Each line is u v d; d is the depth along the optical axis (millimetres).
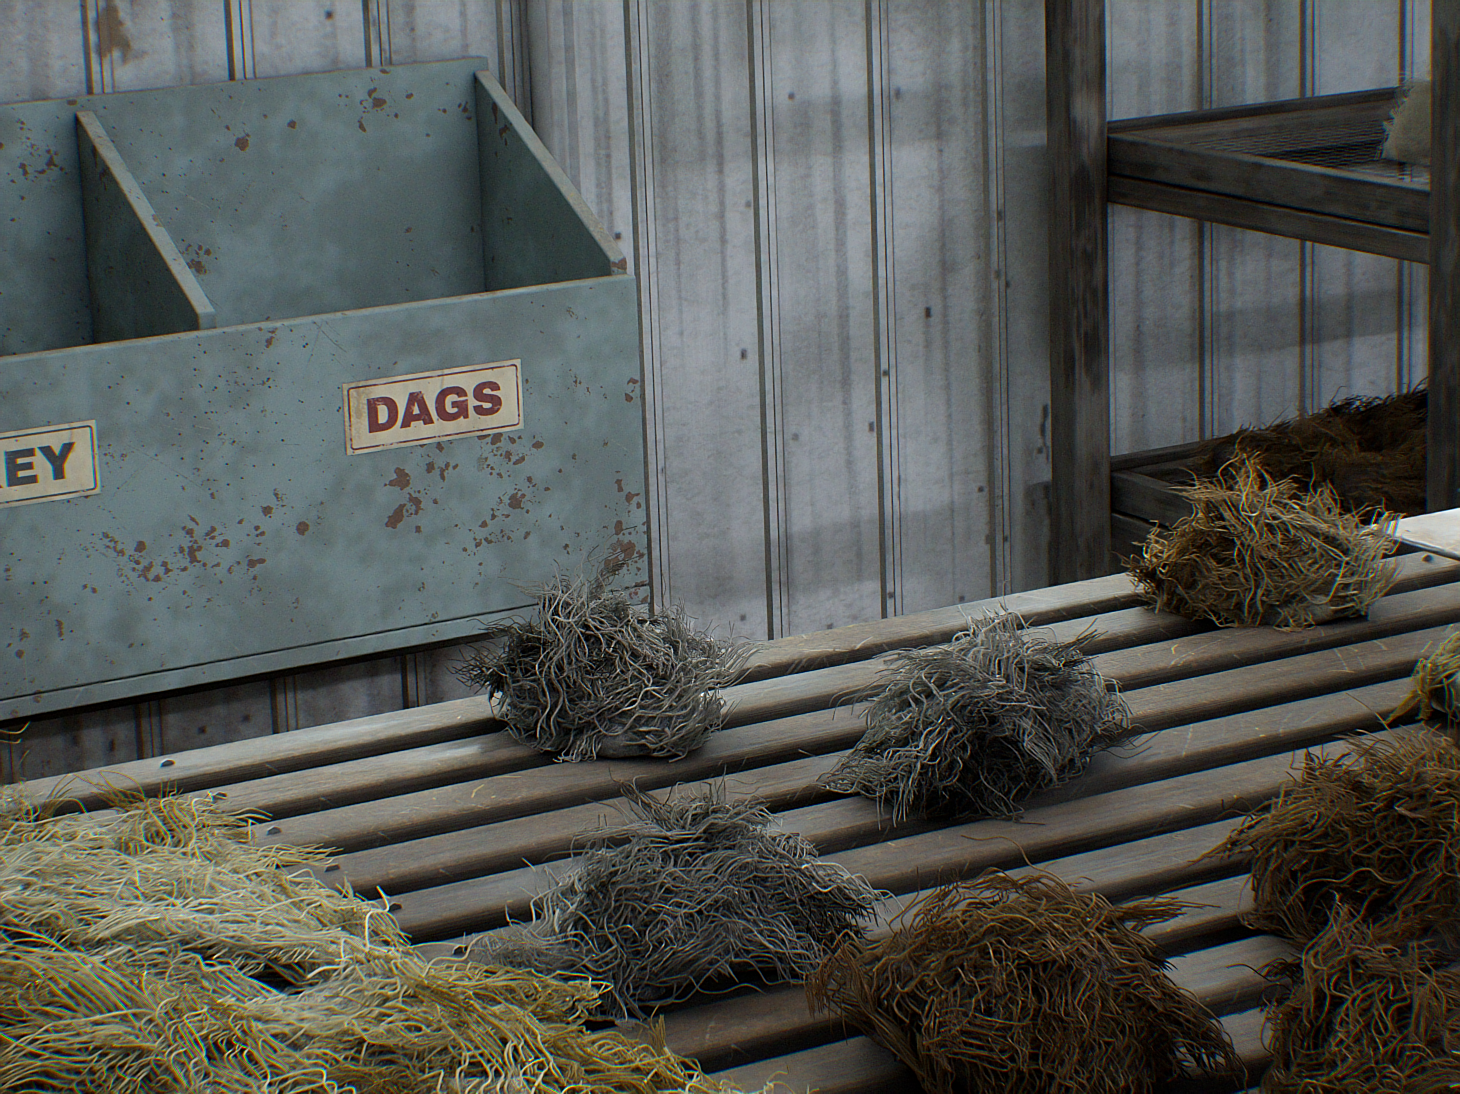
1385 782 1368
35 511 2741
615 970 1322
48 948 1106
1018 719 1530
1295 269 3622
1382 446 3295
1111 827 1508
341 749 1649
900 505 3444
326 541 2863
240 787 1595
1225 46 3529
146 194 2994
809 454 3384
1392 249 3060
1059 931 1236
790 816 1531
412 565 2904
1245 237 3584
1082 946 1215
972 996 1232
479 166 3134
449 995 1040
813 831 1511
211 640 2831
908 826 1527
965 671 1523
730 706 1610
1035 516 3523
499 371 2909
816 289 3354
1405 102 3265
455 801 1566
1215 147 3432
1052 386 3442
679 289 3284
